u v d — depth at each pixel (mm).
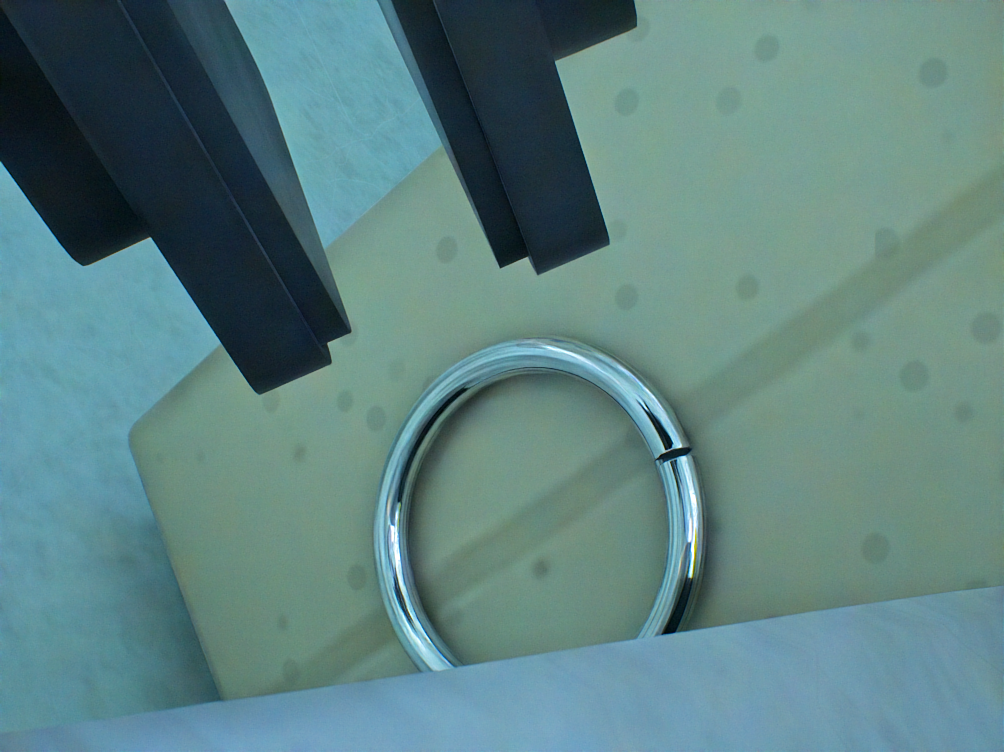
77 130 86
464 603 159
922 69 134
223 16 103
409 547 163
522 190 90
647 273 150
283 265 90
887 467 133
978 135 131
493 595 157
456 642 159
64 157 87
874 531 133
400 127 346
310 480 174
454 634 160
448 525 161
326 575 171
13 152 86
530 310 158
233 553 180
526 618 154
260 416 180
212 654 181
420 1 79
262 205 86
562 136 88
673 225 149
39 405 208
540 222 93
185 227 84
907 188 134
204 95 79
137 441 192
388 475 162
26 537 192
